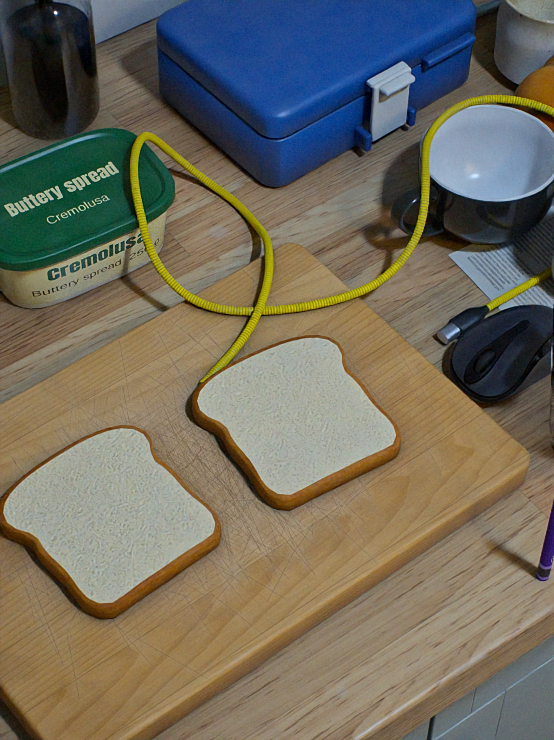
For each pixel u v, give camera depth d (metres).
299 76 1.256
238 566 1.047
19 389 1.161
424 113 1.344
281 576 1.043
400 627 1.047
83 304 1.211
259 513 1.072
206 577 1.042
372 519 1.071
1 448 1.102
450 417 1.123
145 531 1.047
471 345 1.158
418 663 1.031
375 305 1.214
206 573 1.044
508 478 1.094
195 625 1.020
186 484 1.086
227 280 1.198
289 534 1.063
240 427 1.099
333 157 1.303
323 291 1.193
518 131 1.261
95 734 0.974
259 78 1.254
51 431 1.111
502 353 1.147
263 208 1.275
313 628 1.045
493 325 1.157
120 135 1.238
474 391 1.150
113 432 1.095
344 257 1.244
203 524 1.051
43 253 1.162
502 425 1.147
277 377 1.126
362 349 1.159
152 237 1.218
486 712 1.232
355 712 1.009
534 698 1.279
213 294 1.189
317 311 1.181
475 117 1.260
